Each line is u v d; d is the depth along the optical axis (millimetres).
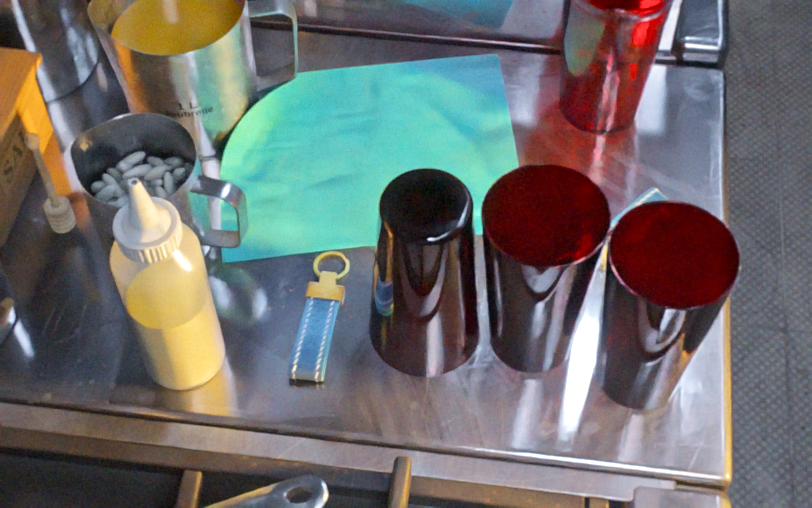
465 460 914
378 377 952
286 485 746
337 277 997
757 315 1977
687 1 1147
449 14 1125
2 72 1000
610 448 918
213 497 952
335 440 930
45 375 955
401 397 943
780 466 1833
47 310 988
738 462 1837
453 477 907
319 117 1095
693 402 938
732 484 1817
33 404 948
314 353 950
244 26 1000
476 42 1150
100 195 975
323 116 1096
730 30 2323
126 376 954
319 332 964
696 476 907
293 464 907
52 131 1088
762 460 1838
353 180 1056
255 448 921
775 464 1835
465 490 895
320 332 964
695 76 1121
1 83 994
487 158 1068
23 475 964
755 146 2169
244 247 1019
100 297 994
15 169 1021
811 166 2144
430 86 1114
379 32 1157
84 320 982
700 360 958
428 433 926
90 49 1113
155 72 982
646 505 893
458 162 1065
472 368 956
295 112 1099
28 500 952
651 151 1073
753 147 2167
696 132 1084
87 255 1017
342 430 928
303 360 946
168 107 1016
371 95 1109
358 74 1123
